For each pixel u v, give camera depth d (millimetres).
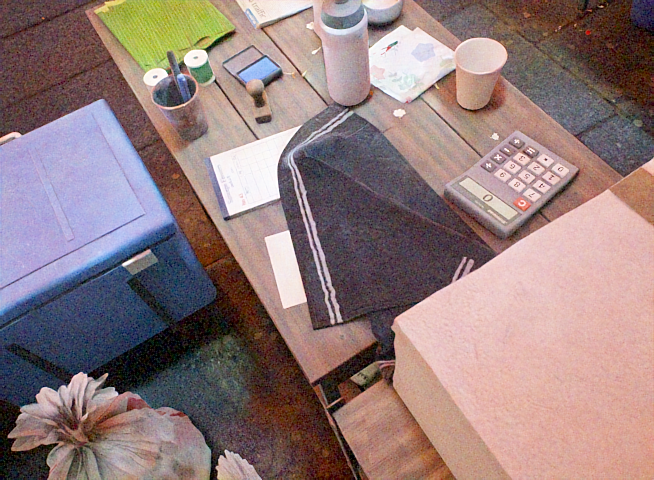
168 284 1267
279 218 868
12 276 1077
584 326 519
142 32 1109
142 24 1121
